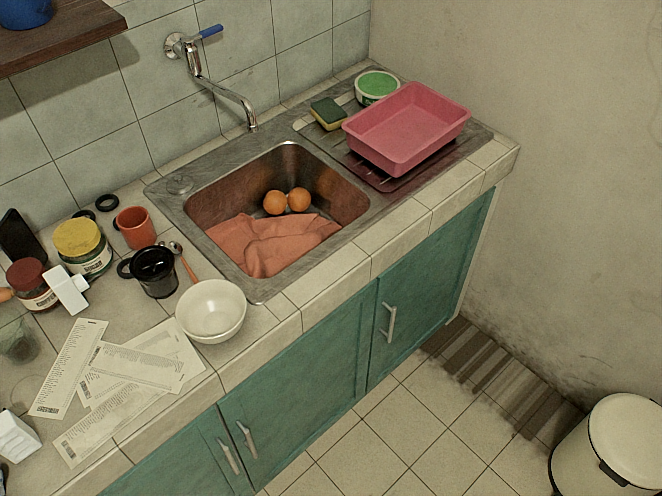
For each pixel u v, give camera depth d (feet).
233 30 4.234
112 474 3.159
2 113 3.396
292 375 4.219
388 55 5.408
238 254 4.670
